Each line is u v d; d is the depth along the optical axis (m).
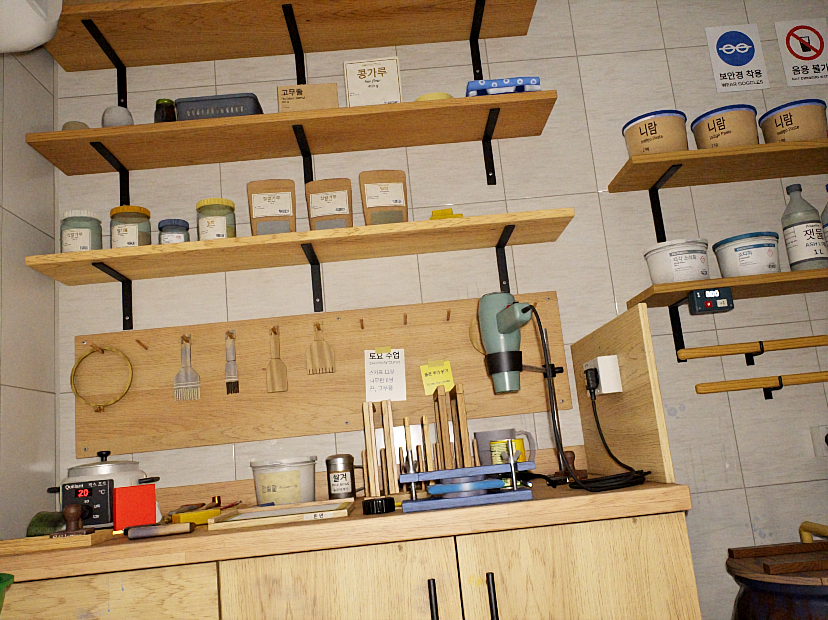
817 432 1.810
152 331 1.841
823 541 1.555
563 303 1.894
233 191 1.935
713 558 1.778
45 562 1.157
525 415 1.836
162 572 1.177
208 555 1.164
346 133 1.844
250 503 1.762
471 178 1.956
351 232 1.688
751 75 2.028
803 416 1.850
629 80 2.021
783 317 1.899
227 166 1.949
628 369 1.409
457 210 1.938
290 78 2.002
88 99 1.977
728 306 1.683
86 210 1.767
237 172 1.946
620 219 1.942
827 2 2.081
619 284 1.907
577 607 1.179
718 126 1.827
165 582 1.174
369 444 1.554
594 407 1.480
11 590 1.167
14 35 1.118
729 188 1.966
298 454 1.806
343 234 1.687
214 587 1.174
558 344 1.856
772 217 1.952
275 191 1.822
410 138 1.912
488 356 1.480
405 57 2.021
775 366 1.873
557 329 1.863
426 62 2.020
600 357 1.471
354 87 1.836
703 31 2.056
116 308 1.868
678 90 2.018
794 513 1.803
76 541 1.200
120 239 1.744
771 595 1.395
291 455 1.805
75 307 1.866
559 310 1.890
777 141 1.862
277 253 1.769
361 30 1.931
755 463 1.825
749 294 1.839
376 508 1.247
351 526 1.177
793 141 1.769
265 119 1.738
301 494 1.637
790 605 1.358
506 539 1.198
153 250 1.670
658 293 1.693
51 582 1.170
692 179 1.908
